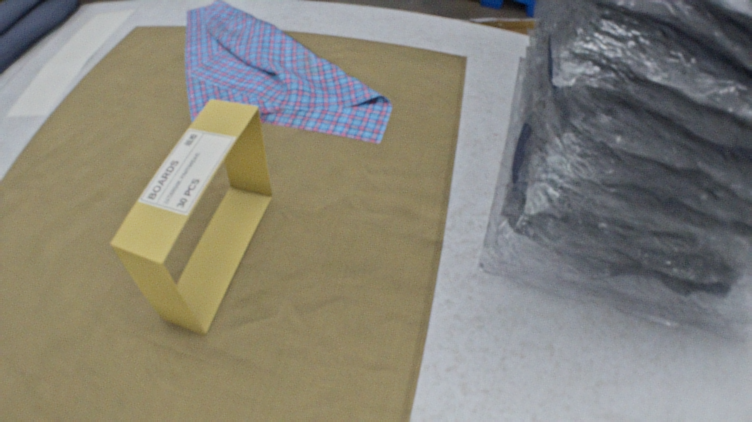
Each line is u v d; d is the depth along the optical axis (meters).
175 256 0.433
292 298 0.412
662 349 0.376
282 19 0.749
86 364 0.345
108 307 0.388
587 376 0.364
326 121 0.568
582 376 0.365
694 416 0.320
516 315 0.408
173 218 0.313
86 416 0.311
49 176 0.496
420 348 0.385
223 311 0.399
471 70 0.663
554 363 0.375
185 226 0.458
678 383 0.348
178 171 0.342
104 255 0.426
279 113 0.575
